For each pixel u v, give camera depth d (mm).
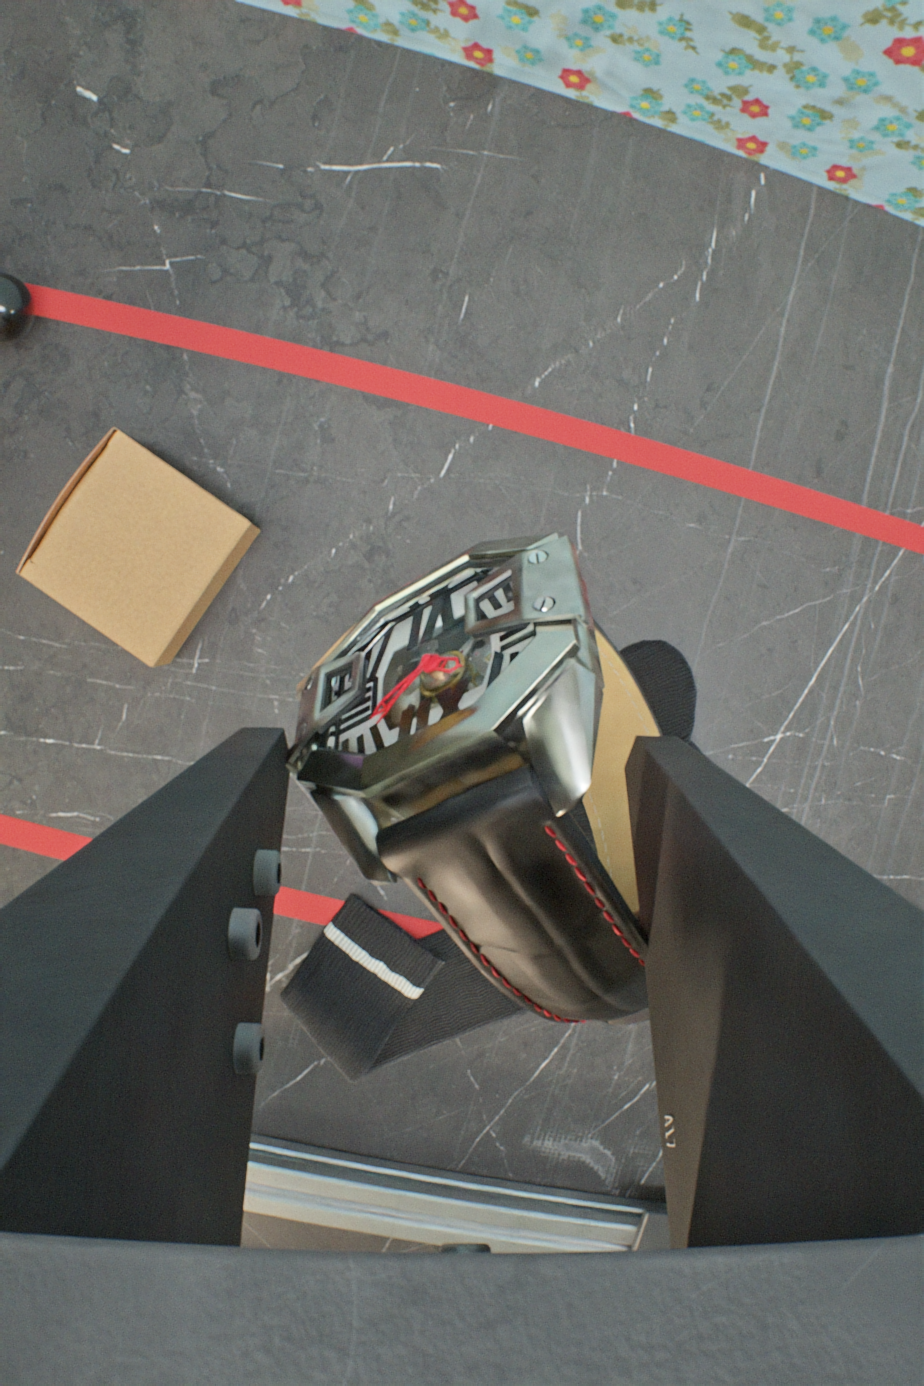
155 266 439
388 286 452
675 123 452
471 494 465
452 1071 490
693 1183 98
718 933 95
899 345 482
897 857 507
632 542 476
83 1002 61
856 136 419
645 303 466
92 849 88
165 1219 73
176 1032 78
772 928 79
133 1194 65
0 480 441
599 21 387
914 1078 54
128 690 456
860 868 88
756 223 468
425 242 452
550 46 414
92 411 443
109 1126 61
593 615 477
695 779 117
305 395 453
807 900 81
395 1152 491
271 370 450
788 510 483
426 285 454
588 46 407
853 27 349
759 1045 81
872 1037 59
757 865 89
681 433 474
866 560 490
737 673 487
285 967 476
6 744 452
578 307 463
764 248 470
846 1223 61
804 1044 71
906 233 477
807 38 363
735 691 488
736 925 89
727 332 472
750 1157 81
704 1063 97
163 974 75
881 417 484
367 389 456
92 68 427
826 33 357
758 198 467
